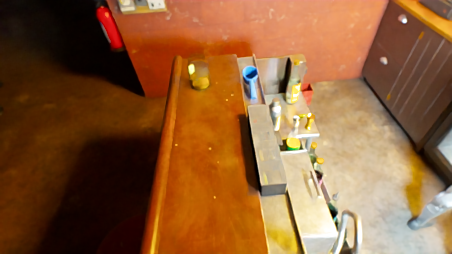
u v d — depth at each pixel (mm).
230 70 1466
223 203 892
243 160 1015
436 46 1964
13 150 2628
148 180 2263
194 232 830
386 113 2640
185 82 1413
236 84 1369
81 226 2019
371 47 2757
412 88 2226
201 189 936
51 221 2069
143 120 2814
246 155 1031
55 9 5196
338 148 2370
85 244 1921
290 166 1289
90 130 2757
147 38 2544
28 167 2464
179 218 866
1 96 3275
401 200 1995
